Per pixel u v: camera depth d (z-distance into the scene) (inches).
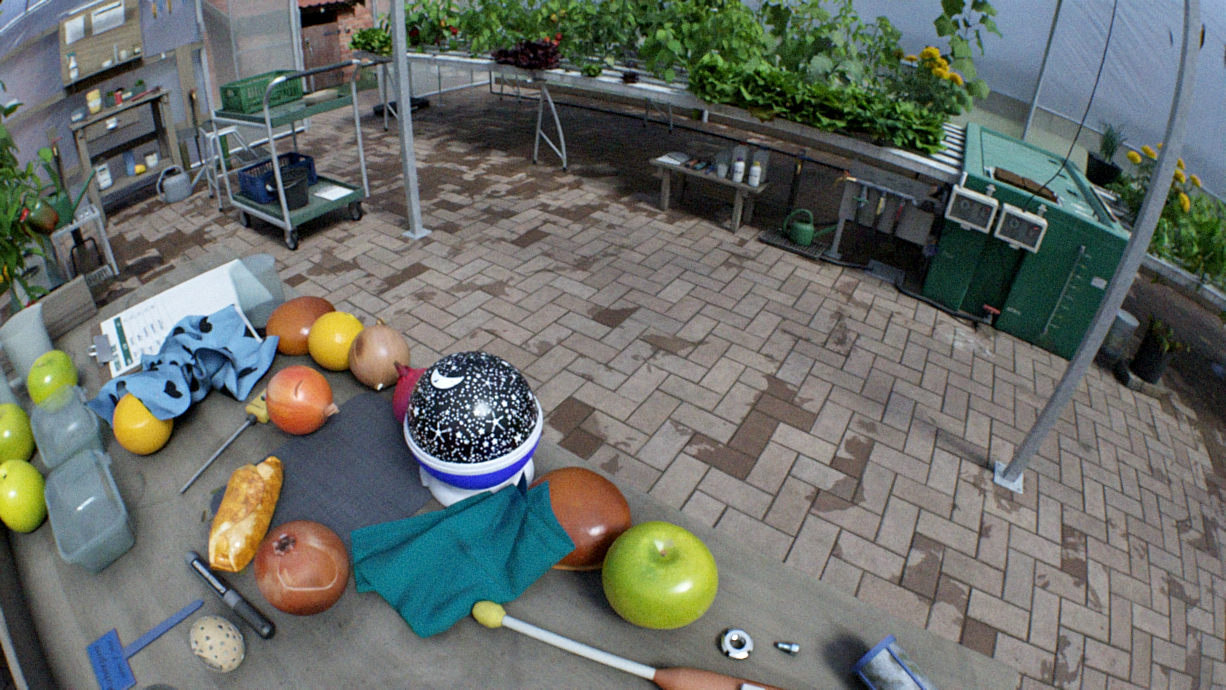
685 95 116.26
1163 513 59.60
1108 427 75.81
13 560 13.73
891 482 65.92
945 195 93.71
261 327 27.87
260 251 106.67
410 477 21.41
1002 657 45.71
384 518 19.69
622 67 143.26
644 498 21.55
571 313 92.62
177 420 22.49
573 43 136.40
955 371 86.16
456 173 146.53
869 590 53.41
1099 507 61.60
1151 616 45.95
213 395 24.16
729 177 119.07
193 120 145.21
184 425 22.30
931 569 55.27
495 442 18.13
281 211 106.21
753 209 136.17
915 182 99.39
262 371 25.10
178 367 22.58
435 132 182.07
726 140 190.33
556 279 101.32
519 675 15.50
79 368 24.59
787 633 17.03
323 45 249.90
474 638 16.36
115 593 14.84
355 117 104.36
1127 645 43.59
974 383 83.75
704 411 75.17
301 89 105.92
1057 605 49.90
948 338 94.46
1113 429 75.45
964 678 15.23
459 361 18.77
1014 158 114.80
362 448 22.40
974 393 81.57
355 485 20.79
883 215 106.59
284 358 26.92
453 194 133.60
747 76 106.46
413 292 95.62
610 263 107.80
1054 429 75.08
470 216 122.79
